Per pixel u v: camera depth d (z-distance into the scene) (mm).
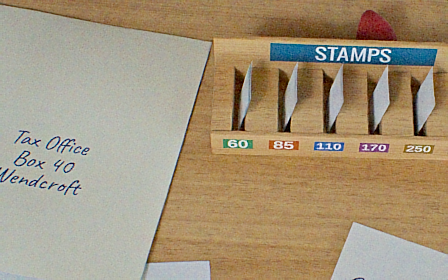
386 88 548
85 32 590
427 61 563
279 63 563
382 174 558
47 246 517
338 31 607
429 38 609
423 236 540
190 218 536
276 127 545
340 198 548
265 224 537
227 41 546
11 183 534
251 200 544
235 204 542
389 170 559
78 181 538
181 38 594
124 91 570
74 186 536
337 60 561
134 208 531
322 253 530
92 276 510
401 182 556
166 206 538
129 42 588
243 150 554
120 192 536
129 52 584
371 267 527
